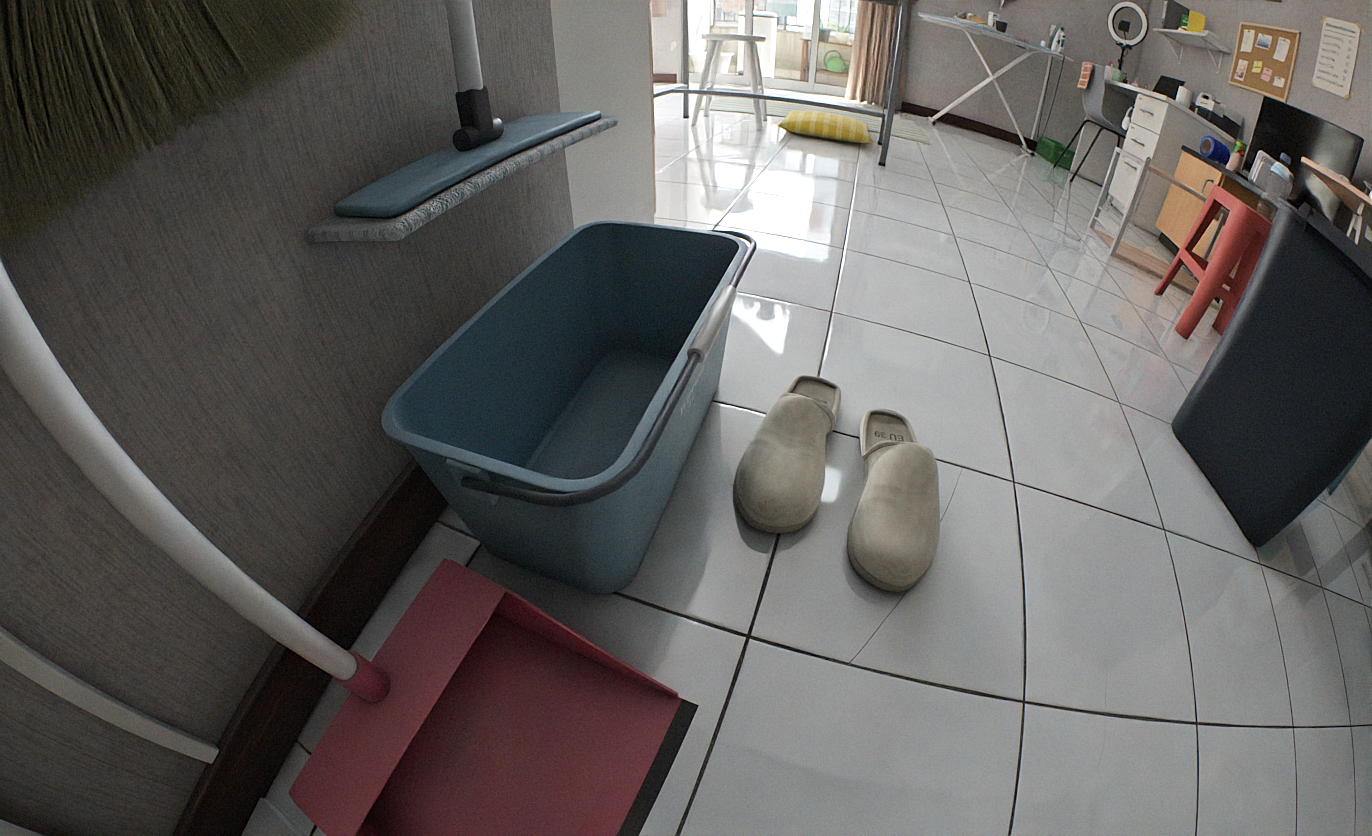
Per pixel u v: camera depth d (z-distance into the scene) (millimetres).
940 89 2655
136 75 83
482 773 346
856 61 2636
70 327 130
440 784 336
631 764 359
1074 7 1662
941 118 2810
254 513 302
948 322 801
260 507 308
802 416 530
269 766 306
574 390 654
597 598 468
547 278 533
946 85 2612
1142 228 1621
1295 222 247
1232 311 845
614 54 615
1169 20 1055
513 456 547
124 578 188
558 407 623
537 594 470
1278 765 201
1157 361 766
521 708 389
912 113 2881
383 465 443
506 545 447
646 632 444
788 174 1381
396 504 455
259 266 257
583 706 392
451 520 530
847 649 425
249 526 299
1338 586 317
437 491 517
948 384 680
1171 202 1342
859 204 1211
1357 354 188
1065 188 1843
